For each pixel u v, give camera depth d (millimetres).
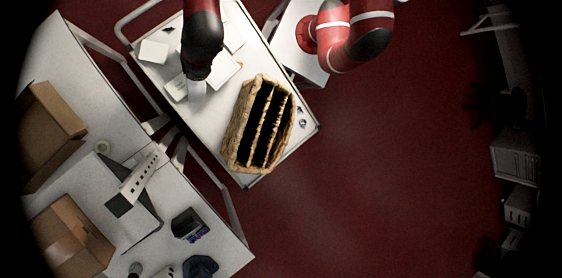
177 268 960
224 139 946
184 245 957
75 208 494
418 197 2720
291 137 1106
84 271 458
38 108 701
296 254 2236
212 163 1838
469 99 2819
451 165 2864
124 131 822
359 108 2232
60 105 666
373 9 491
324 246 2337
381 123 2350
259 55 999
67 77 728
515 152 2782
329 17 855
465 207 3148
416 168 2629
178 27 876
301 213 2185
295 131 1108
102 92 778
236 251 1042
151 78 859
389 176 2496
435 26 2438
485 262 3792
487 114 2851
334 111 2143
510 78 2891
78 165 501
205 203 963
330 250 2372
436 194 2839
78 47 726
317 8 1218
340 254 2428
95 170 516
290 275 2252
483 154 3120
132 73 1439
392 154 2464
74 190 504
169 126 1693
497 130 3188
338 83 2115
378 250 2621
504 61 2836
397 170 2525
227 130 955
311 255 2300
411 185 2642
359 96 2212
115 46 1491
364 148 2322
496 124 3154
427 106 2549
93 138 788
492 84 2985
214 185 1869
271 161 980
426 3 2351
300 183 2134
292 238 2192
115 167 573
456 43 2597
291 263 2233
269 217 2078
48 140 728
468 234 3317
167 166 892
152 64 865
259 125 839
